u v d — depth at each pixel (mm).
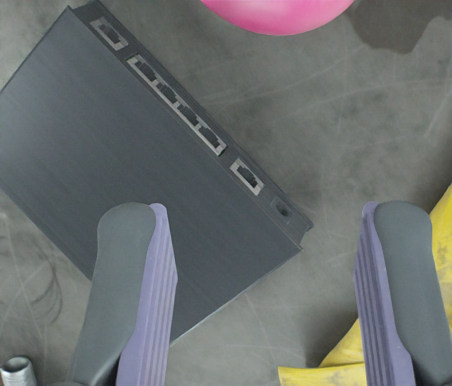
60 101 317
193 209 320
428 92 294
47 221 348
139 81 302
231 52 313
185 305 344
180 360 397
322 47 300
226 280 330
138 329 120
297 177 329
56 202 342
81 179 331
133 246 132
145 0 315
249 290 363
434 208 306
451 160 303
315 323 360
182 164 312
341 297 349
